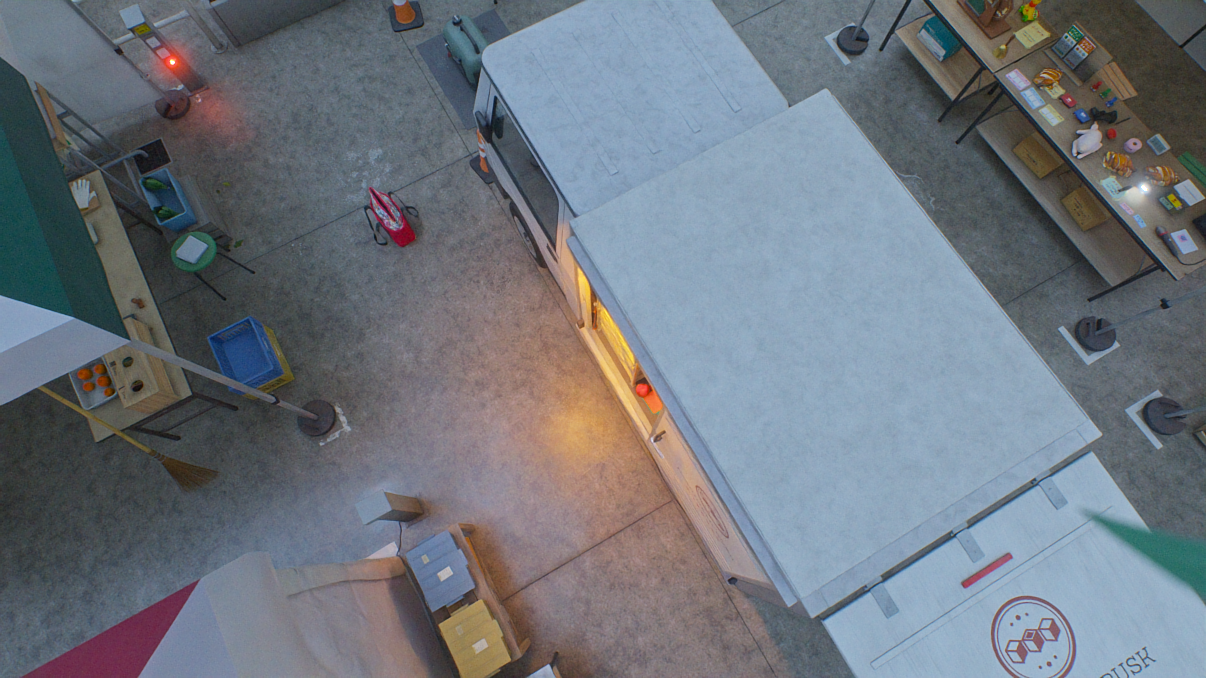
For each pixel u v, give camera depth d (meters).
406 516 4.219
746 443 2.666
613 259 2.896
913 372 2.744
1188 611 2.572
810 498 2.604
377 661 3.247
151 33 4.842
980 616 2.544
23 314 2.461
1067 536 2.617
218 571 2.328
